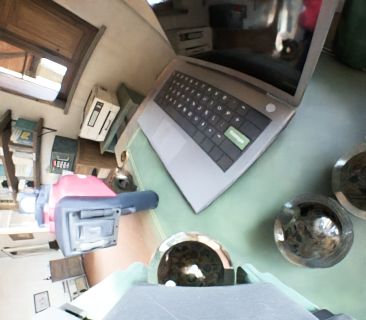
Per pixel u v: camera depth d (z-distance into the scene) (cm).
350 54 7.7
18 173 93.0
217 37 14.3
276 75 11.9
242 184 18.3
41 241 244.0
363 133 8.4
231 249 17.2
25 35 45.9
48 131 102.1
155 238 27.7
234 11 9.1
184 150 24.1
